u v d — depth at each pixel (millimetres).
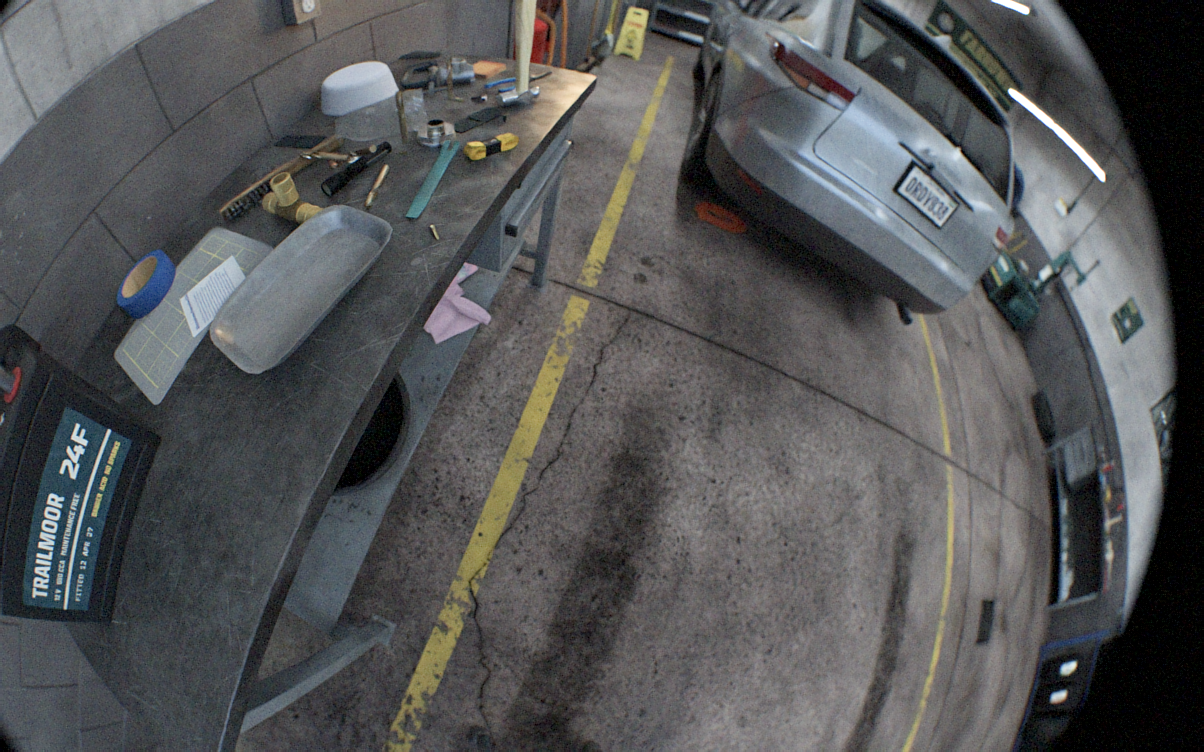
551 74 758
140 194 362
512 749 787
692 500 1201
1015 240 2345
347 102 589
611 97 2568
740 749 771
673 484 1223
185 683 188
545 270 1465
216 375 344
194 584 242
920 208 888
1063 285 1395
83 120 186
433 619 968
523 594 1030
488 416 1279
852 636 953
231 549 268
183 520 268
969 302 2225
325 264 407
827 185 1064
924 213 888
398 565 1031
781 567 1099
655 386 1387
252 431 323
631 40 3097
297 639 868
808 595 1047
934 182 773
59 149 168
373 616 942
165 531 258
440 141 549
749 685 896
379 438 993
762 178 1236
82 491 180
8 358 115
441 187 504
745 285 1693
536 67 777
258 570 265
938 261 986
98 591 178
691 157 1749
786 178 1156
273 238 441
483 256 791
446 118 607
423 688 860
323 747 698
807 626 990
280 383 350
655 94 2742
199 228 448
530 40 525
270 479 305
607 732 828
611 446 1268
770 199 1279
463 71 664
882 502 1227
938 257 979
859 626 970
